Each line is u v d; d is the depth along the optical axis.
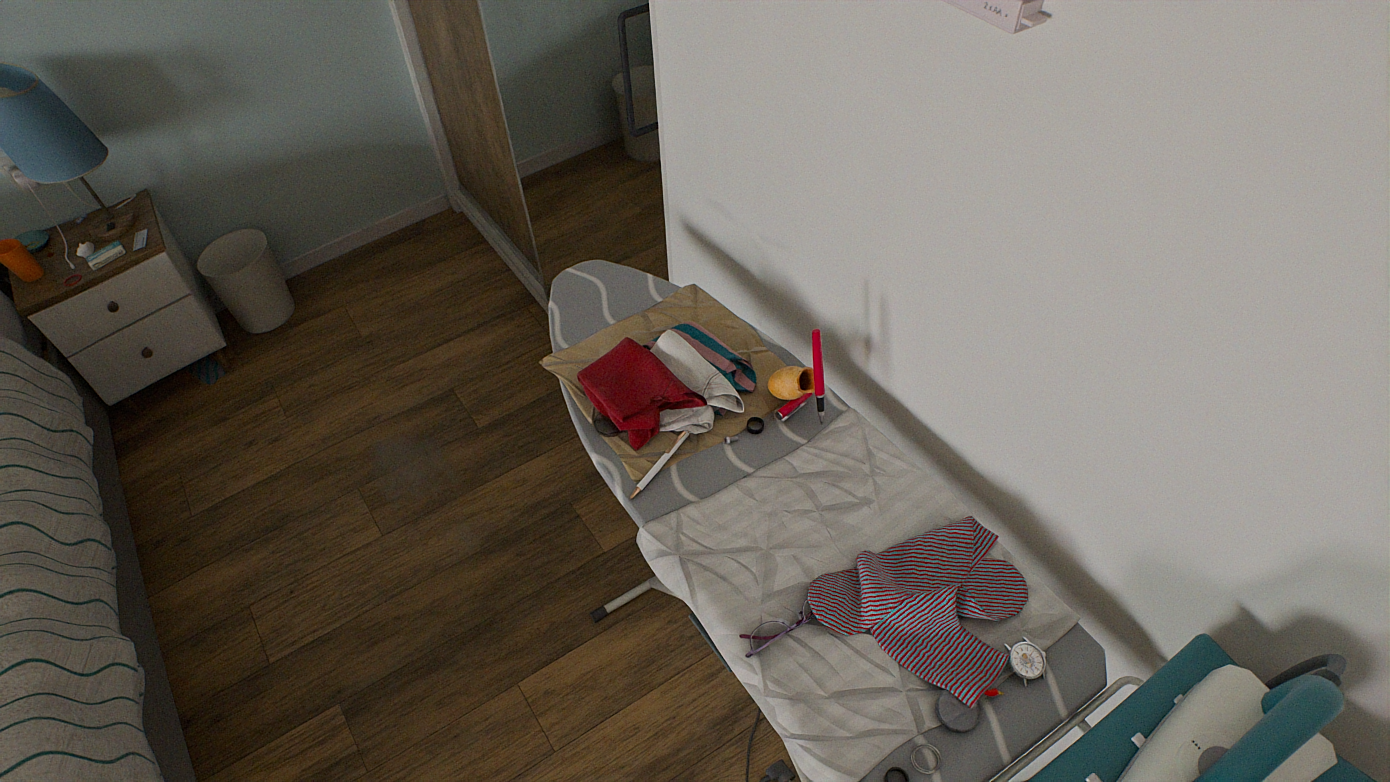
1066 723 0.798
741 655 0.849
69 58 1.942
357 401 2.354
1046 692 0.804
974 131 0.714
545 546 2.020
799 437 1.012
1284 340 0.549
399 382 2.386
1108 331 0.698
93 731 1.280
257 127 2.287
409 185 2.727
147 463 2.285
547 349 2.420
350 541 2.072
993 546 0.900
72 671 1.327
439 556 2.026
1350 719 0.656
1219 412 0.630
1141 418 0.712
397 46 2.346
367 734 1.774
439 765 1.723
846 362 1.107
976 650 0.831
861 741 0.790
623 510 2.066
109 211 2.121
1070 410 0.789
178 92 2.090
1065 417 0.800
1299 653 0.665
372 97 2.426
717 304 1.161
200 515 2.159
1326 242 0.501
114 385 2.241
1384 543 0.562
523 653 1.857
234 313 2.488
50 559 1.477
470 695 1.808
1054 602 0.856
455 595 1.958
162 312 2.177
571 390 1.086
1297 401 0.562
